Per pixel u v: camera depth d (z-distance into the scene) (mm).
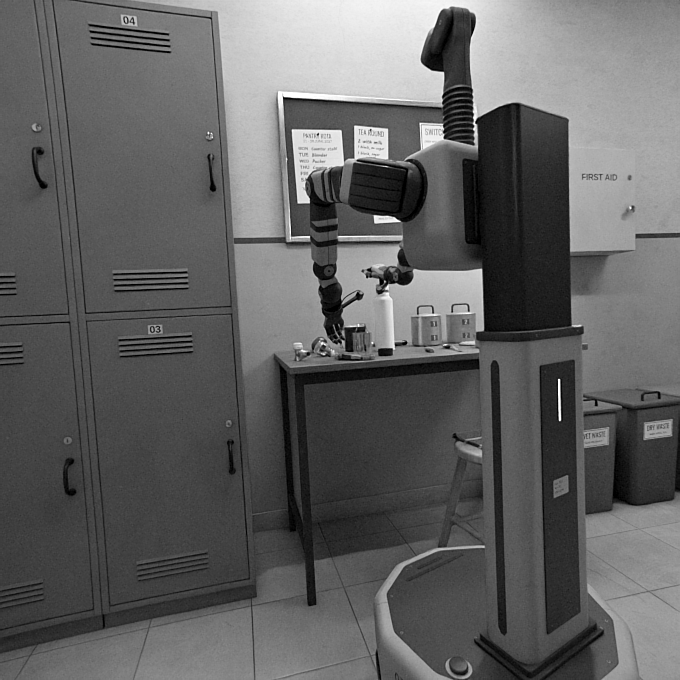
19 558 1243
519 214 744
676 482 2049
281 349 1835
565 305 818
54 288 1229
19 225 1202
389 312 1626
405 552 1629
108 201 1249
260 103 1767
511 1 2001
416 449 2001
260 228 1791
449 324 1830
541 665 776
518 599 774
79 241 1244
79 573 1280
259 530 1845
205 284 1322
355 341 1579
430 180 833
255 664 1144
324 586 1452
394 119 1884
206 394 1338
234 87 1741
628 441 1886
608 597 1332
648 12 2171
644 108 2197
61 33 1205
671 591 1353
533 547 764
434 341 1744
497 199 759
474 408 2059
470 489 2069
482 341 796
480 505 1982
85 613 1290
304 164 1803
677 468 2036
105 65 1232
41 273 1220
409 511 1961
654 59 2195
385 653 872
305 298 1848
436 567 1104
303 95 1781
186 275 1306
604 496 1855
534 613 771
